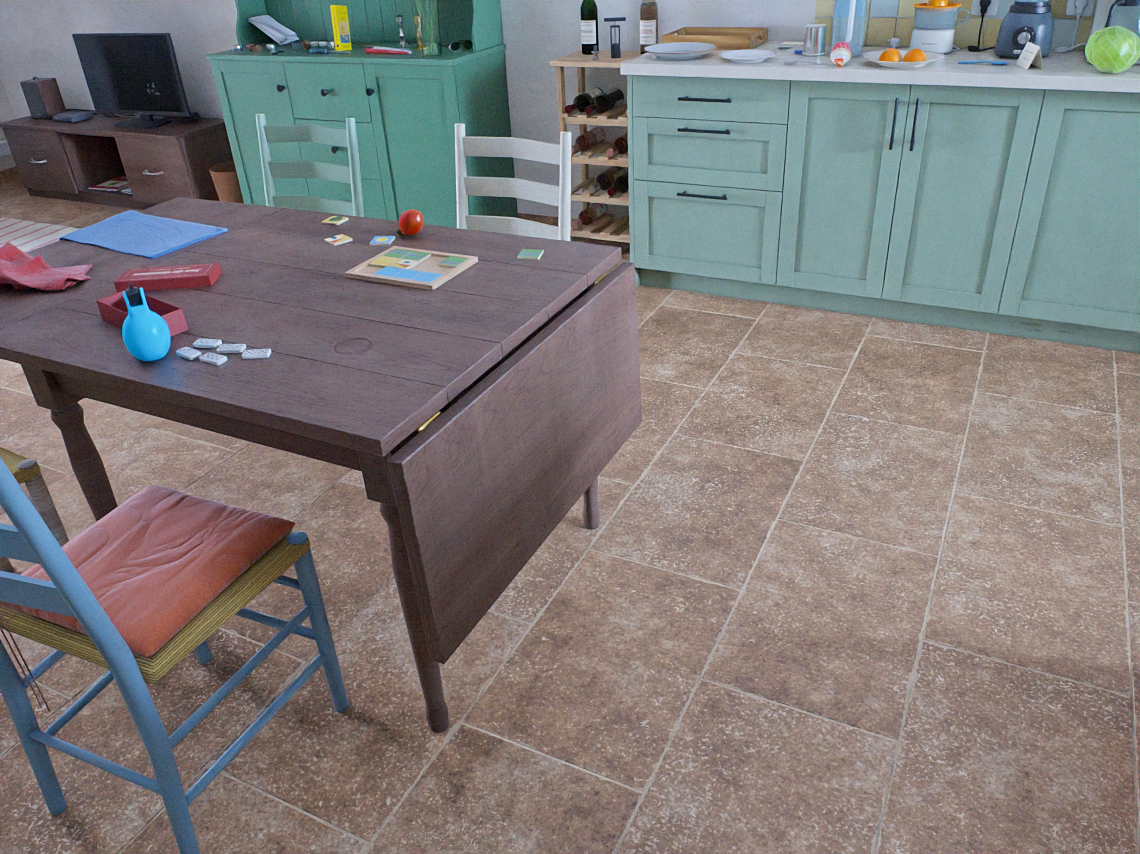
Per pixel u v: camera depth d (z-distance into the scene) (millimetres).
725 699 1818
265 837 1596
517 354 1624
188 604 1423
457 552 1510
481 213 4181
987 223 2994
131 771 1483
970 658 1879
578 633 2004
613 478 2532
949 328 3266
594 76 3963
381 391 1454
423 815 1620
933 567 2134
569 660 1934
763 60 3132
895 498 2381
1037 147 2810
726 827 1568
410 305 1764
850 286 3309
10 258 2022
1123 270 2876
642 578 2154
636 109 3349
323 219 2294
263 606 2135
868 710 1775
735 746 1717
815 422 2740
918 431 2665
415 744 1759
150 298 1760
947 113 2887
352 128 2671
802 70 2960
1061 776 1620
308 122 4238
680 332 3352
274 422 1416
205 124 4947
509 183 2511
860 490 2421
